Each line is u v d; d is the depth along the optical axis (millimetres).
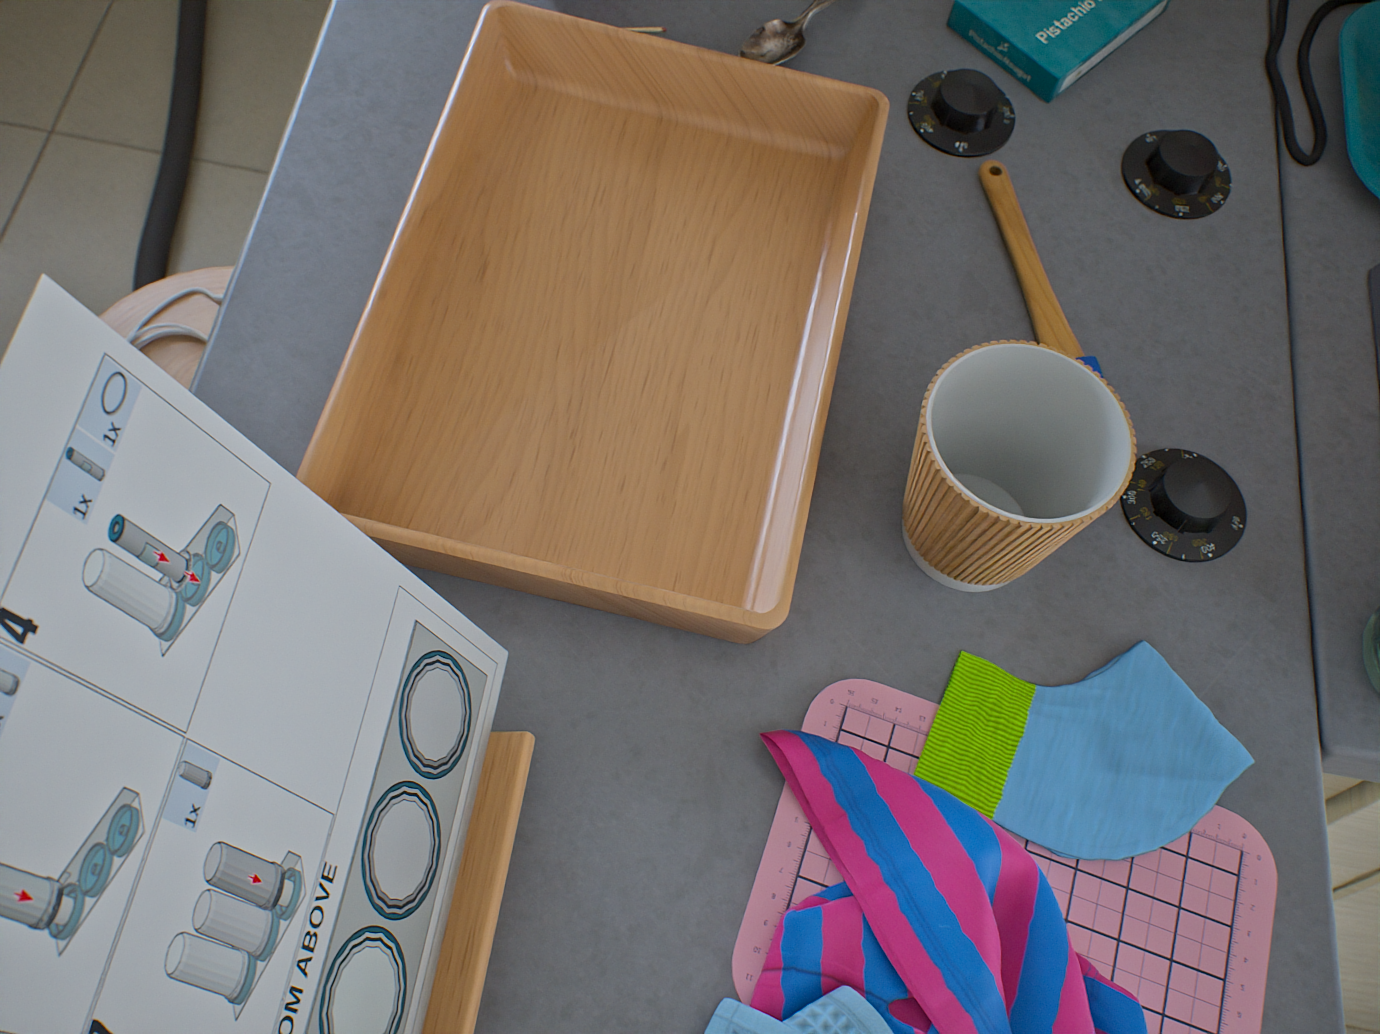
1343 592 766
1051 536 652
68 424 448
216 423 508
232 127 1967
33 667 430
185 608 488
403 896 592
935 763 689
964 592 742
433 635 624
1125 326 835
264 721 521
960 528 671
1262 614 755
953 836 649
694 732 691
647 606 679
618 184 838
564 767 676
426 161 775
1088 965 648
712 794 677
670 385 776
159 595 478
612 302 798
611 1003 629
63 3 2036
